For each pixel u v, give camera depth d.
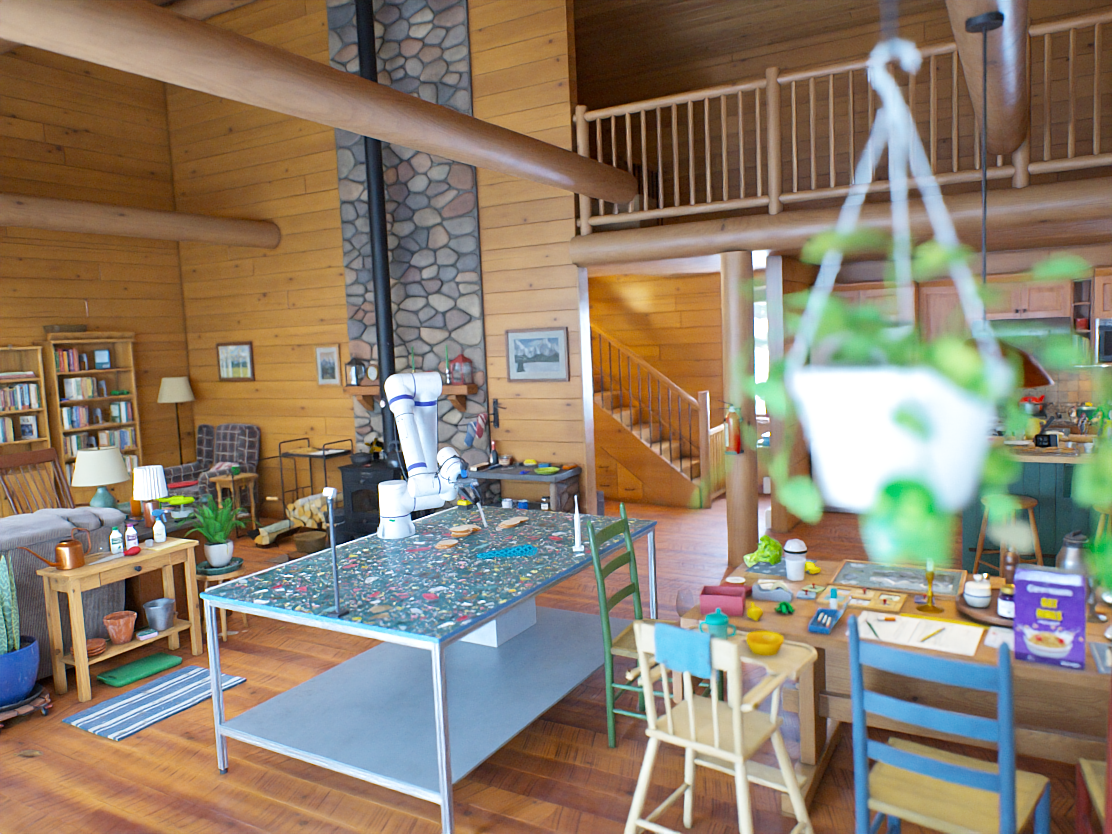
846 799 3.188
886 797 2.393
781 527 7.305
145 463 8.890
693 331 9.273
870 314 0.896
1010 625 2.809
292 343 8.494
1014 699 3.498
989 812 2.299
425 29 7.219
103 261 8.470
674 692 3.149
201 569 5.188
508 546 4.072
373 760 3.198
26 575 4.489
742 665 4.490
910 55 0.901
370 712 3.614
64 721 4.161
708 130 6.184
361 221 7.802
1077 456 5.262
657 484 8.644
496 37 6.938
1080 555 3.068
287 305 8.474
